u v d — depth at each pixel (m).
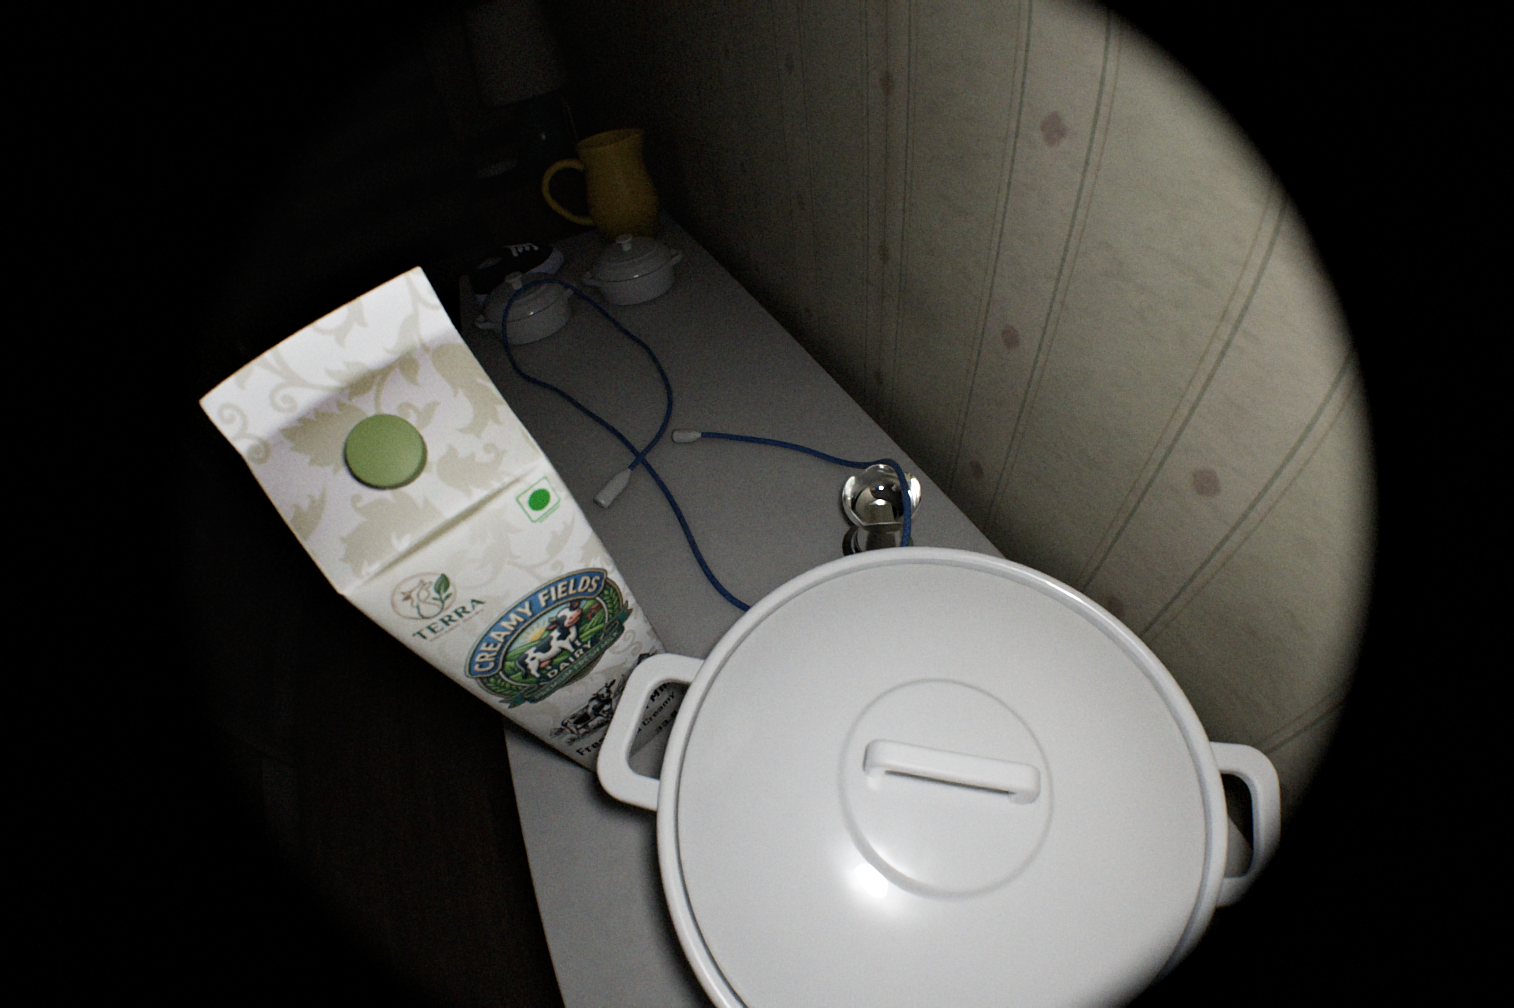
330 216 2.122
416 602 0.147
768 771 0.188
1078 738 0.180
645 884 0.259
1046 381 0.283
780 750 0.192
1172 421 0.220
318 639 1.343
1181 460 0.223
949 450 0.402
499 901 0.913
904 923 0.152
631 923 0.248
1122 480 0.261
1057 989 0.135
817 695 0.203
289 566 1.531
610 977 0.232
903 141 0.302
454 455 0.144
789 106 0.398
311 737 1.158
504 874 0.945
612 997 0.226
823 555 0.377
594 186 0.689
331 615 1.392
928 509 0.393
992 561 0.235
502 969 0.835
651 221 0.743
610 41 0.775
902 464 0.424
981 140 0.249
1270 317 0.162
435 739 1.135
